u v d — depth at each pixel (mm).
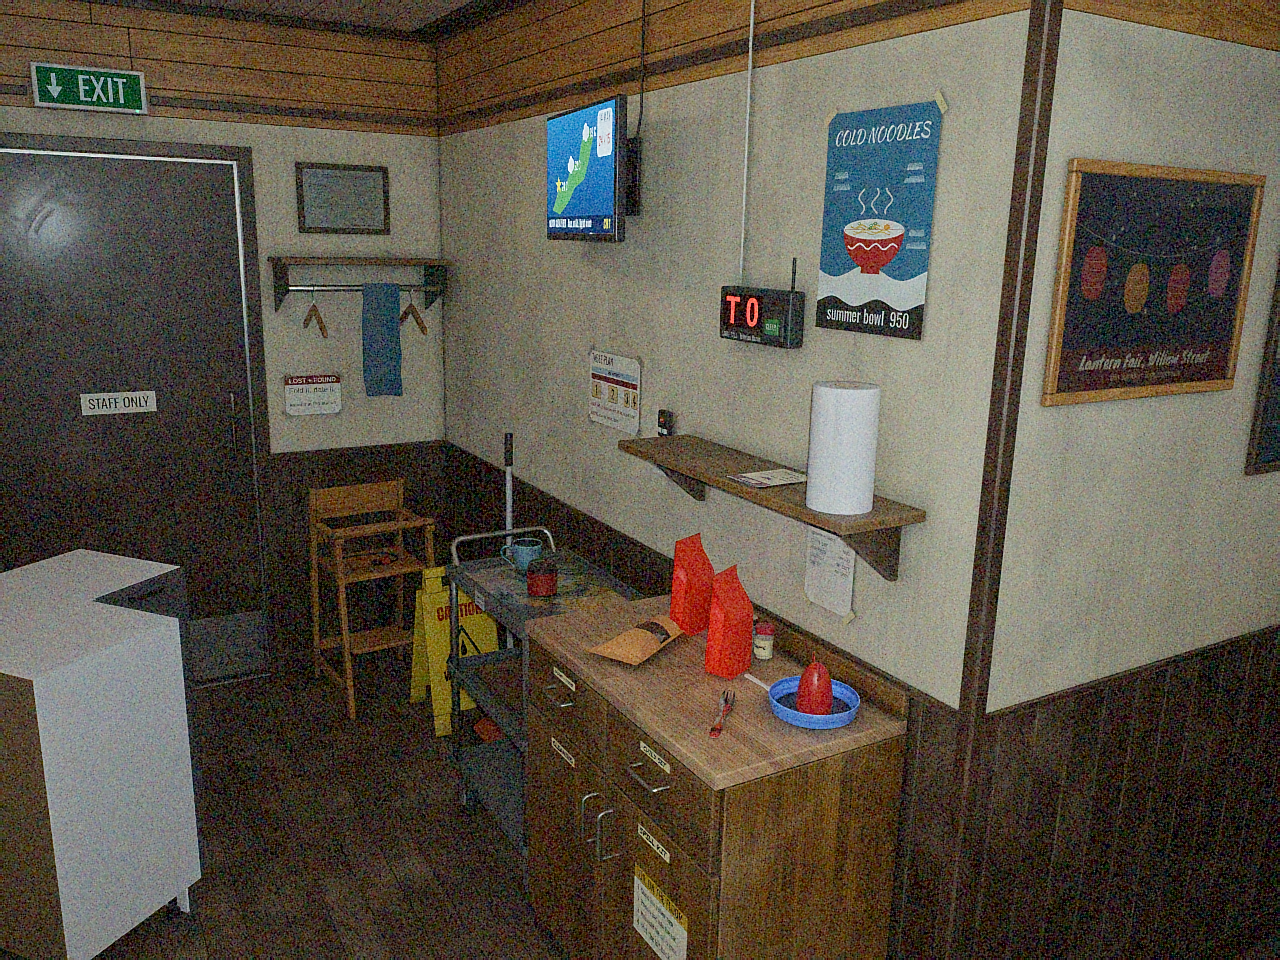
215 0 3354
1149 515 1998
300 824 3070
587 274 2987
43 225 3414
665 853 1951
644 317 2725
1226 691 2296
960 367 1792
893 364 1934
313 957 2510
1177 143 1801
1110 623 2008
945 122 1768
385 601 4252
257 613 4051
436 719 3615
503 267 3527
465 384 3966
